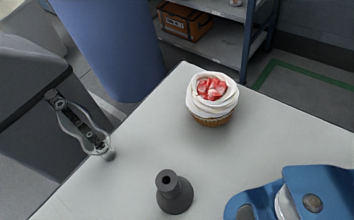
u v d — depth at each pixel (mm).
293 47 1534
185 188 231
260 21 1547
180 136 289
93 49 1144
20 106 743
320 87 1382
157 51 1380
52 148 915
